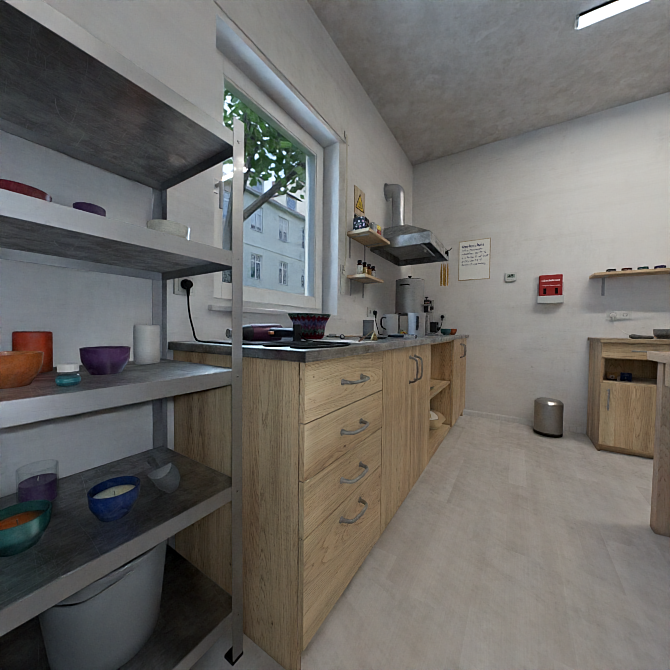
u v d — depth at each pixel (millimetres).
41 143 748
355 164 2247
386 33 1888
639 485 1732
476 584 1052
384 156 2726
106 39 875
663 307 2332
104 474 823
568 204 2659
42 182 766
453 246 3216
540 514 1459
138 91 609
